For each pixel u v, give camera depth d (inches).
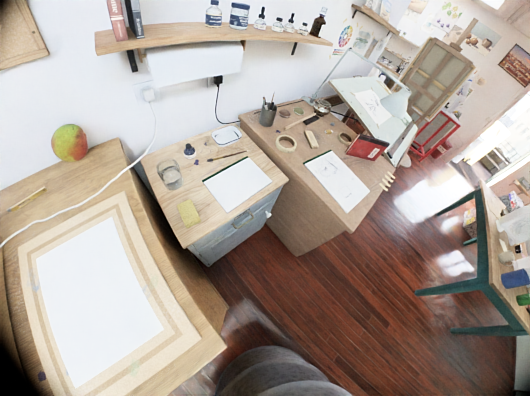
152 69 14.39
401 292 50.06
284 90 40.86
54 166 14.20
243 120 34.47
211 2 14.23
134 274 11.82
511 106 74.63
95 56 12.40
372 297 47.22
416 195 84.08
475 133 99.76
